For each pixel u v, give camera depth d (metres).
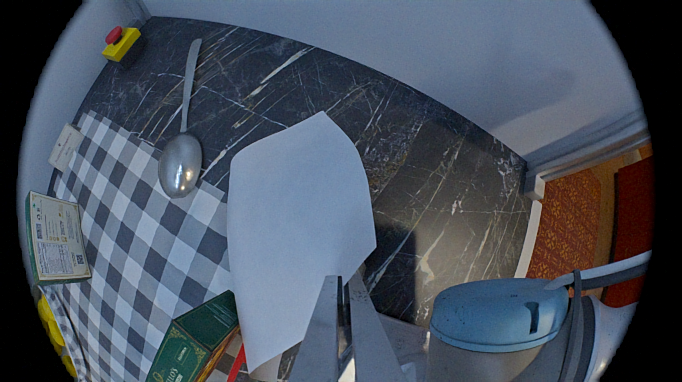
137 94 0.289
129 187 0.263
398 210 0.291
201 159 0.274
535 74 0.182
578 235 1.266
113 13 0.225
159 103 0.289
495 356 0.077
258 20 0.297
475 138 0.319
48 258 0.141
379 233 0.285
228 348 0.245
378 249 0.282
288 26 0.295
